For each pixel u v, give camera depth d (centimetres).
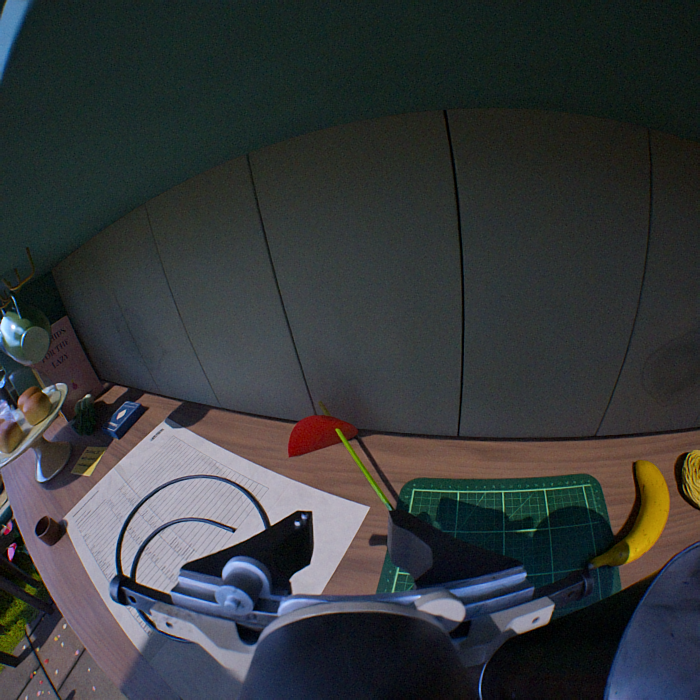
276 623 5.2
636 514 18.9
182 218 31.7
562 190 19.0
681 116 7.0
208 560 8.7
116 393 60.1
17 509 26.2
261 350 38.8
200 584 7.2
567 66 7.1
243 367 41.8
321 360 36.5
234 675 13.6
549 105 14.0
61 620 50.2
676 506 16.7
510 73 9.5
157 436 44.5
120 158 11.5
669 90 5.1
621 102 9.2
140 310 43.9
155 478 36.0
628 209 17.1
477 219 23.1
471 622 6.1
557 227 20.8
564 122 15.7
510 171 19.9
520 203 21.0
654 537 13.7
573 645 5.2
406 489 31.0
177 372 49.1
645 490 19.0
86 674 33.4
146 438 44.3
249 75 8.2
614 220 18.2
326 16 5.1
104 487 34.0
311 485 33.8
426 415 36.1
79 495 32.0
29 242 15.6
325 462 36.7
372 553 25.1
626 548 14.8
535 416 31.3
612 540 17.9
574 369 26.8
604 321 23.1
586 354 25.5
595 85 8.2
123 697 31.7
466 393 32.7
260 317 35.9
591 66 6.3
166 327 43.5
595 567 15.8
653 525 14.6
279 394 42.3
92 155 8.9
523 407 31.2
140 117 8.0
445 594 5.9
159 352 48.0
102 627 14.5
